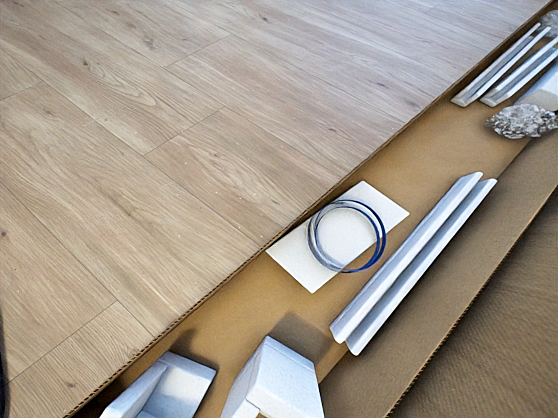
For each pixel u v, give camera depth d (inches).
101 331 12.88
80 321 13.07
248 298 13.38
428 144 17.69
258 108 19.27
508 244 10.35
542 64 18.79
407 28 23.55
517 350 7.21
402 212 13.91
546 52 21.06
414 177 16.56
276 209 15.78
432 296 11.13
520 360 6.93
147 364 12.11
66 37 22.66
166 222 15.37
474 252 11.59
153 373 10.42
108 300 13.50
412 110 19.30
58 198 15.99
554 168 12.59
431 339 9.09
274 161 17.27
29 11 24.25
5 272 14.07
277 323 12.89
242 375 10.96
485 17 24.35
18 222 15.30
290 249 13.00
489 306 9.23
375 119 18.90
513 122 17.61
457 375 7.88
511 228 11.08
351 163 17.24
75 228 15.17
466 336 8.85
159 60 21.47
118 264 14.30
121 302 13.46
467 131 18.20
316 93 19.98
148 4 24.87
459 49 22.34
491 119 18.68
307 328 12.80
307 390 9.57
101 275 14.04
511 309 8.47
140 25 23.46
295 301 13.33
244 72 20.92
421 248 14.01
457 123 18.50
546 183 12.01
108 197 16.05
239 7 24.76
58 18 23.82
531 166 14.53
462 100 18.72
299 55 21.86
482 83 19.47
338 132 18.36
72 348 12.56
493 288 9.82
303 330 12.76
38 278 13.95
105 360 12.35
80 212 15.60
